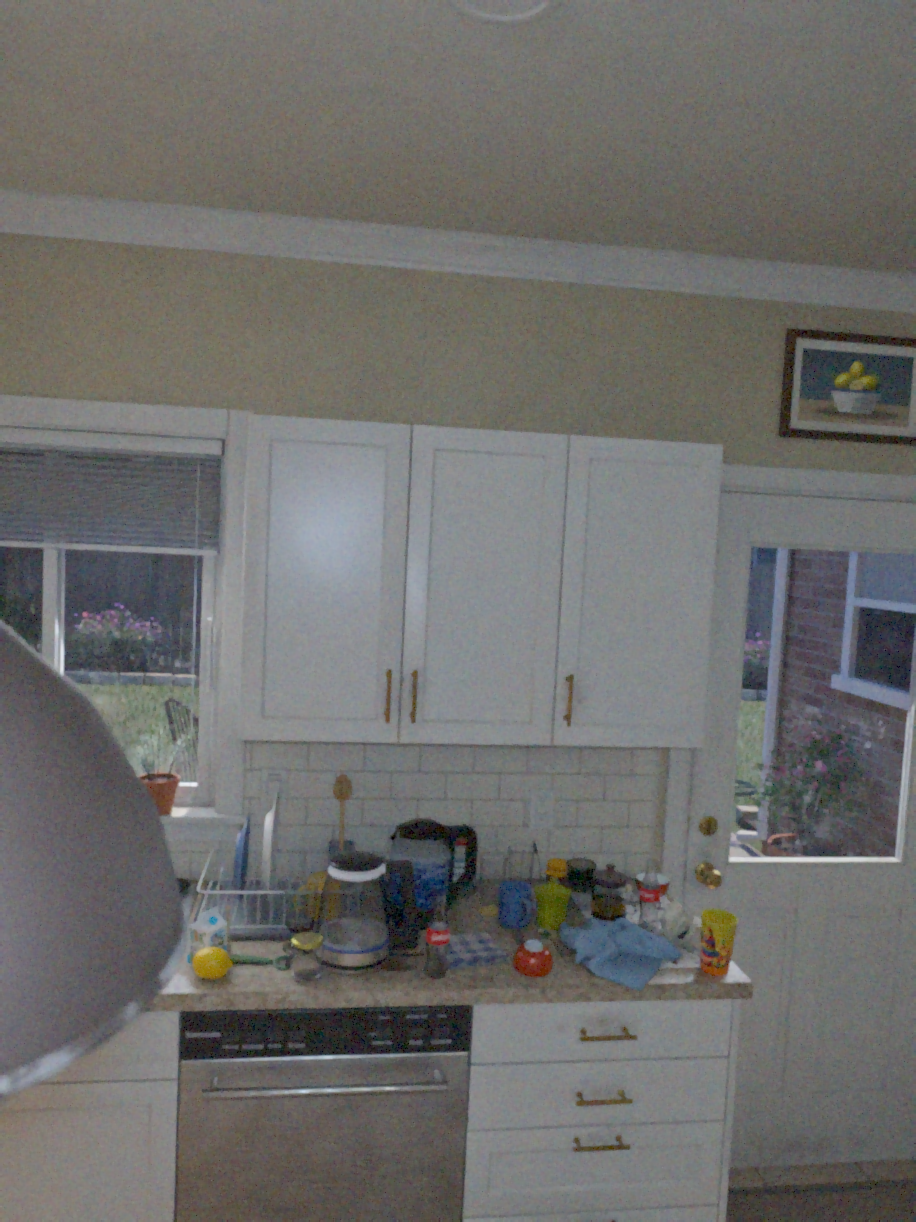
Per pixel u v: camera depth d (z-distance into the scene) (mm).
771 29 1428
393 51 1545
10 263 2347
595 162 1950
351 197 2217
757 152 1864
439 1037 2001
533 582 2272
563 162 1957
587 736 2314
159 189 2224
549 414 2564
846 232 2294
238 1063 1948
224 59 1597
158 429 2413
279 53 1568
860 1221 2635
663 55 1517
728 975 2113
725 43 1473
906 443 2691
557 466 2248
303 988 1958
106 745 346
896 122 1710
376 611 2226
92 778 322
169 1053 1929
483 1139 2039
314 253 2435
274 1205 1984
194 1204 1960
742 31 1437
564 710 2301
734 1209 2659
